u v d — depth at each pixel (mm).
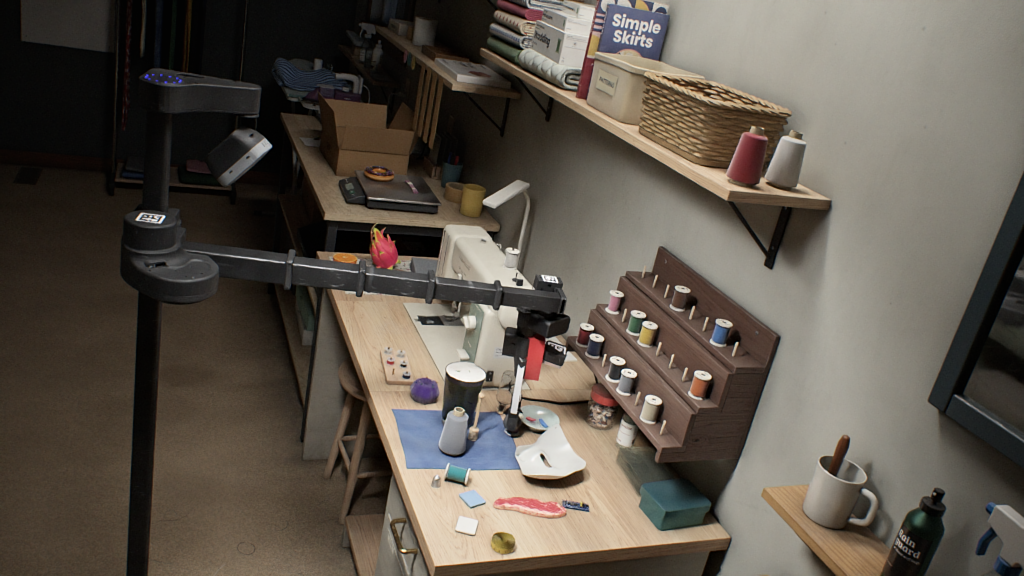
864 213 1397
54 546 2293
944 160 1259
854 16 1437
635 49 1947
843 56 1456
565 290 2400
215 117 5228
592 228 2268
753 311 1644
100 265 3932
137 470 1695
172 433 2859
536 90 2651
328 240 2695
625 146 2127
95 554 2296
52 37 4741
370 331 2186
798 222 1540
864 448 1374
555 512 1615
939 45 1277
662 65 1934
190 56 5041
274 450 2884
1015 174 1153
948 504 1226
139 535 1753
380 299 2382
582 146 2344
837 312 1442
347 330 2166
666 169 1949
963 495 1204
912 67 1321
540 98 2620
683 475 1832
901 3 1346
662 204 1958
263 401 3149
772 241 1593
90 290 3686
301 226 3503
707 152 1505
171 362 3274
